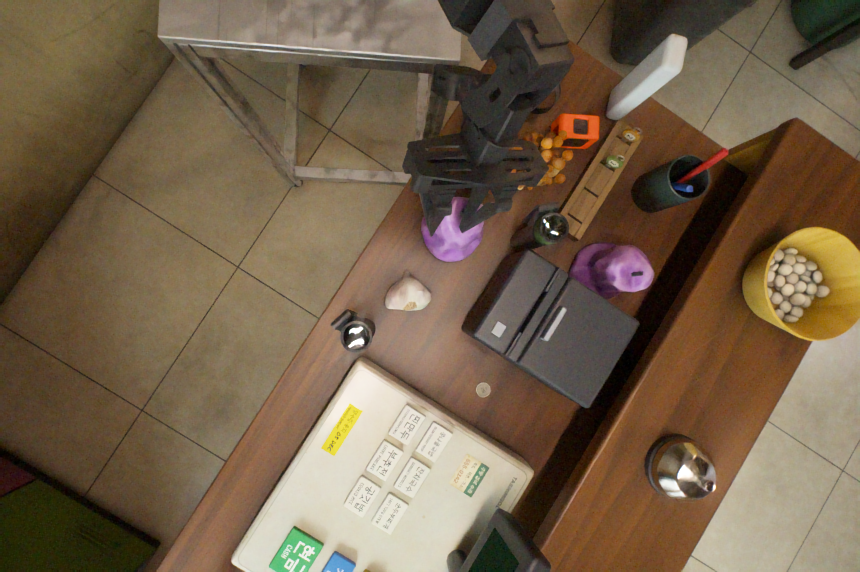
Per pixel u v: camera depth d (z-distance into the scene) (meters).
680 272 0.719
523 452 0.692
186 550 0.650
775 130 0.635
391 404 0.617
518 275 0.578
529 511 0.691
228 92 0.866
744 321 0.587
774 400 0.588
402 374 0.680
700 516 0.576
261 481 0.661
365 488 0.603
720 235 0.599
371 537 0.610
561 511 0.565
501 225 0.698
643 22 1.450
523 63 0.324
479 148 0.405
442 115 0.924
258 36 0.688
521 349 0.576
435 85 0.449
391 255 0.683
